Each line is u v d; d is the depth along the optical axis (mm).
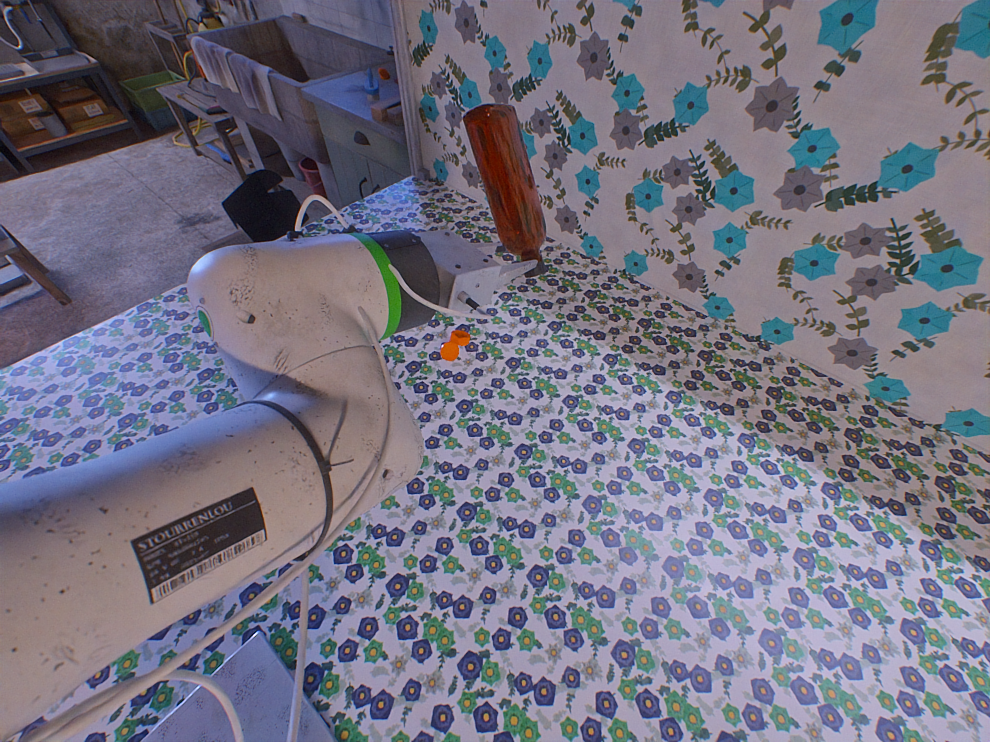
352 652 550
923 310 686
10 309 2145
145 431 745
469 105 1049
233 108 2354
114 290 2249
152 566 173
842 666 551
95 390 797
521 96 939
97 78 3427
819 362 850
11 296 2205
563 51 821
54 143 2981
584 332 917
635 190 892
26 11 2812
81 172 3007
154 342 875
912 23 522
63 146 3245
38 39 2910
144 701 515
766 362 874
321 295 316
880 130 596
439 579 606
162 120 3418
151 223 2636
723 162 751
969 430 745
